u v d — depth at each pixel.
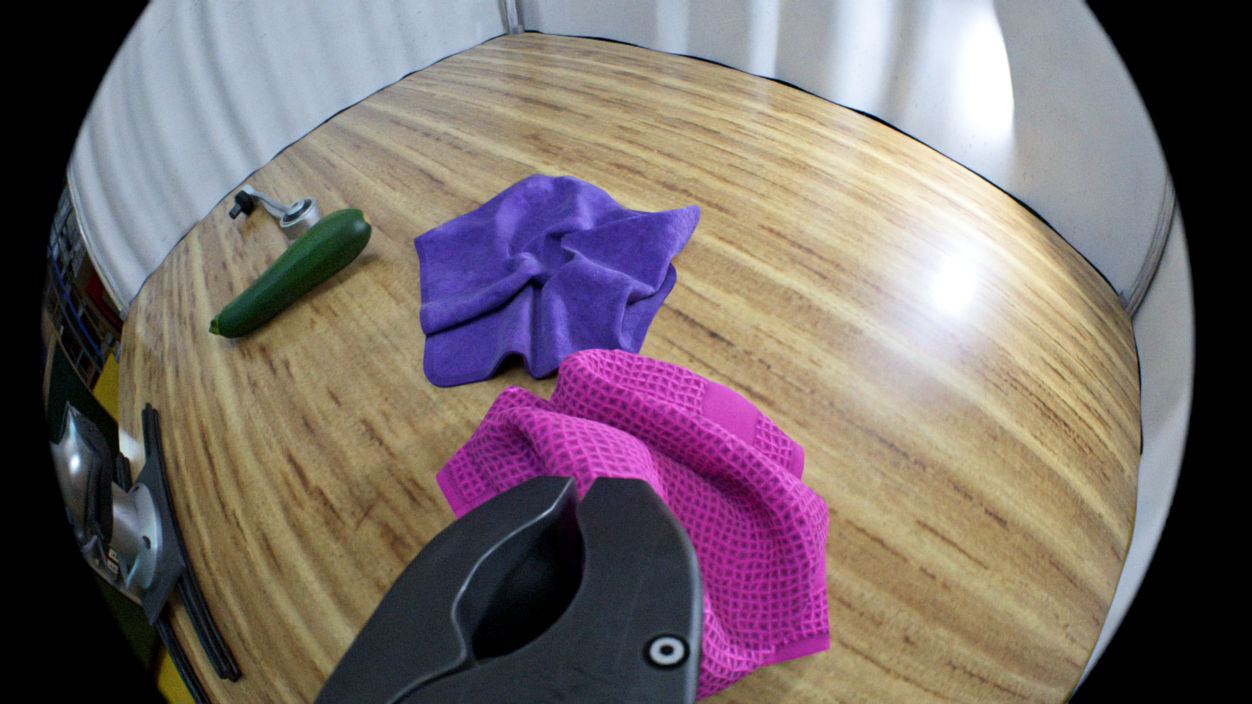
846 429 0.245
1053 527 0.174
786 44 0.514
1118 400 0.212
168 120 0.336
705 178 0.399
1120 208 0.234
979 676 0.131
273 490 0.233
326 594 0.194
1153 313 0.192
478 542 0.095
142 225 0.378
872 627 0.173
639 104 0.506
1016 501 0.196
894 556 0.195
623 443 0.185
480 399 0.273
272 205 0.416
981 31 0.284
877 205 0.373
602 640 0.066
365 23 0.563
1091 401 0.222
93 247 0.256
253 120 0.499
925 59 0.380
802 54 0.506
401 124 0.543
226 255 0.409
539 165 0.429
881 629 0.171
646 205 0.377
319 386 0.284
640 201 0.381
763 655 0.157
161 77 0.265
